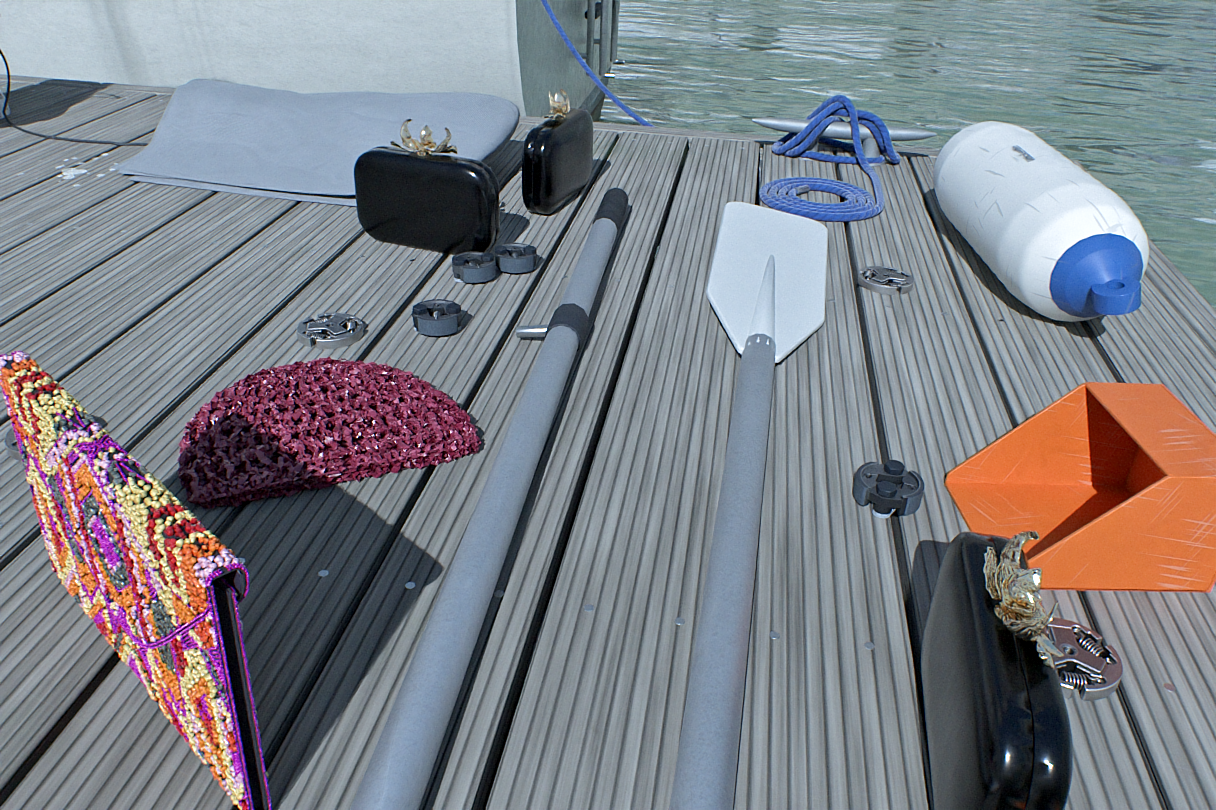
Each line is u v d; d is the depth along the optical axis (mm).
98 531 540
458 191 1143
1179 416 721
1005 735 441
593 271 1089
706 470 813
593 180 1516
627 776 545
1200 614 684
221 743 493
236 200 1338
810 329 1029
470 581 632
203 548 444
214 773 527
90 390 884
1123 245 999
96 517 534
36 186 1356
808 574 703
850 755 564
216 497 735
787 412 902
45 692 580
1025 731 441
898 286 1152
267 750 557
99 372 913
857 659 631
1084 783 554
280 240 1218
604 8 3141
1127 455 795
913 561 720
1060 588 697
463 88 2514
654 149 1644
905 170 1596
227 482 747
